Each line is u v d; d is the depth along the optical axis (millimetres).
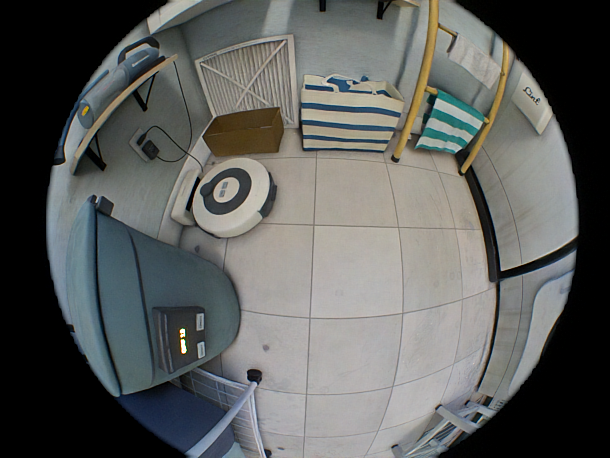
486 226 499
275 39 340
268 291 487
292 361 400
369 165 655
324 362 398
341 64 469
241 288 489
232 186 528
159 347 106
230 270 511
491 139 423
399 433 188
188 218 526
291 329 442
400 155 629
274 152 681
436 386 295
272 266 516
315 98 438
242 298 477
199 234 559
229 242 546
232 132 560
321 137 602
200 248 539
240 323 446
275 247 538
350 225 561
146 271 147
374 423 257
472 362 298
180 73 326
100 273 62
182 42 208
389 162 663
